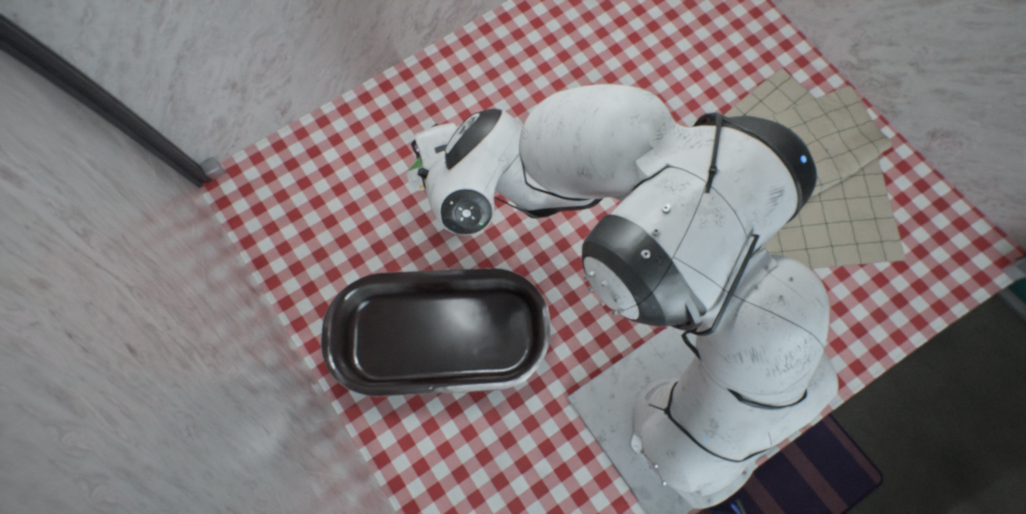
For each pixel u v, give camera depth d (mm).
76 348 497
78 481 411
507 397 1078
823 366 703
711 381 583
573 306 1123
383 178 1194
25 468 386
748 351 499
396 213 1174
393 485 1039
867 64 1191
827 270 1142
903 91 1159
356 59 1182
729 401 585
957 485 1770
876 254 1148
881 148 1192
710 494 1015
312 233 1162
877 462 1785
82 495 407
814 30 1252
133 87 953
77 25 839
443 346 1099
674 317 479
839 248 1152
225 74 1030
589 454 1052
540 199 824
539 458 1050
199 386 646
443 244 1157
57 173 675
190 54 960
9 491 370
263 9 967
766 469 1776
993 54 1000
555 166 555
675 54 1270
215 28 946
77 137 794
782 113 1227
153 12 873
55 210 616
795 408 689
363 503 899
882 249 1151
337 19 1071
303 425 868
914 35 1080
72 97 882
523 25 1289
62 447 418
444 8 1208
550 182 589
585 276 501
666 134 509
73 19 831
